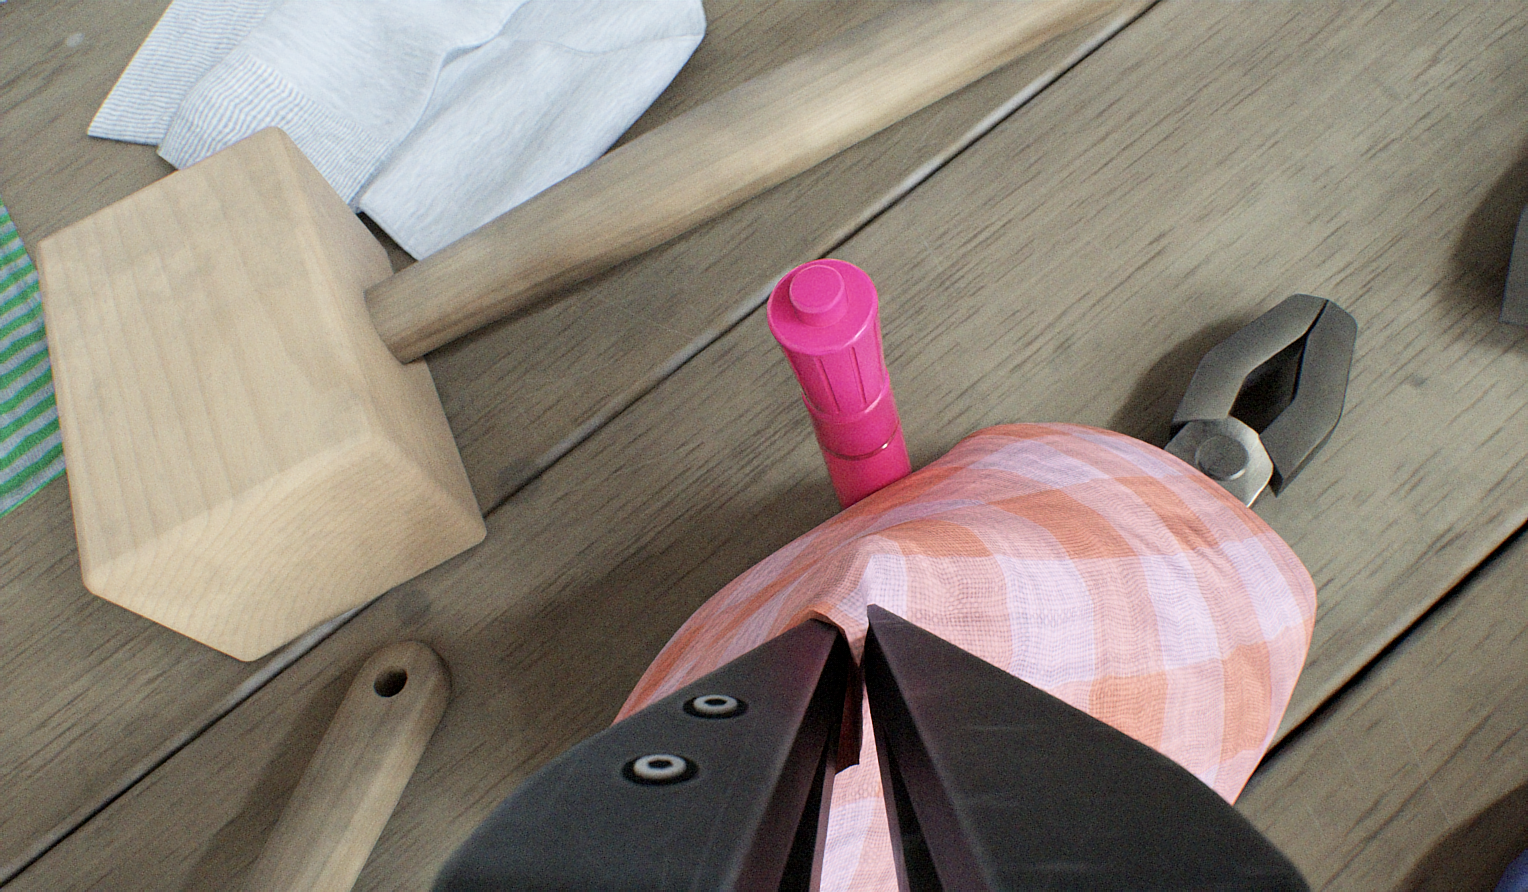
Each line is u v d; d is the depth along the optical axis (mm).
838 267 181
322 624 303
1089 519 187
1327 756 242
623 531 300
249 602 280
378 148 376
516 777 276
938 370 302
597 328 331
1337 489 267
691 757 91
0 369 372
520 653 290
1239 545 220
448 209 358
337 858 256
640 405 316
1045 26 304
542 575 299
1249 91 321
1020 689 106
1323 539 262
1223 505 232
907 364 305
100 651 317
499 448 319
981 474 202
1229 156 313
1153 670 181
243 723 298
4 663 321
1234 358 270
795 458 299
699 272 332
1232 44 330
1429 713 242
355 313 285
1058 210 317
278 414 261
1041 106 334
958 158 332
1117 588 177
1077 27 311
